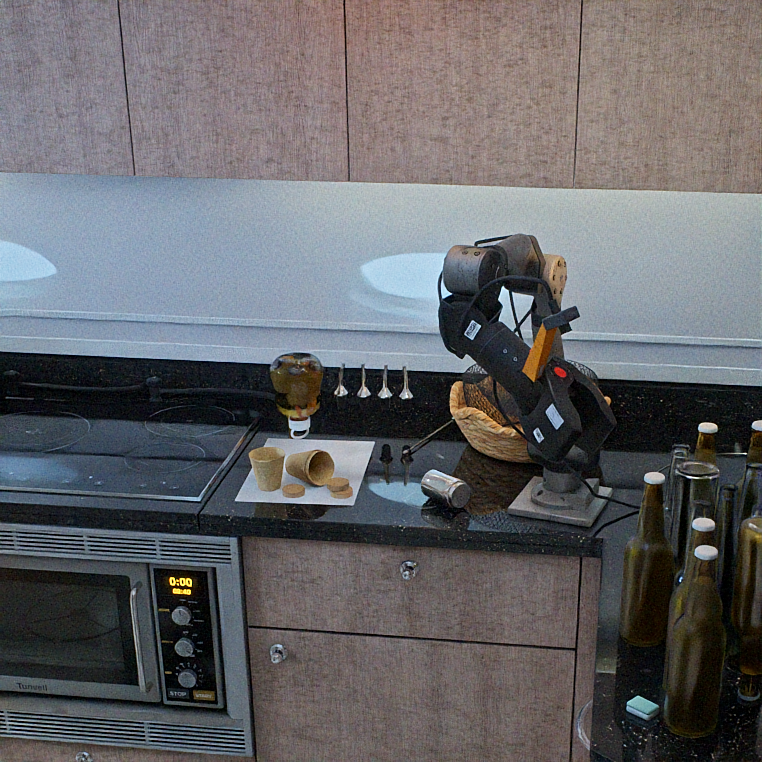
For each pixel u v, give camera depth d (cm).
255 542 232.0
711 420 268.7
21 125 242.2
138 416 270.3
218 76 233.6
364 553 230.0
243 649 240.3
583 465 224.6
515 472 245.9
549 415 175.9
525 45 224.5
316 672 242.0
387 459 251.4
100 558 236.1
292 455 242.0
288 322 272.5
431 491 231.7
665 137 227.8
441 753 246.0
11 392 283.3
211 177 241.5
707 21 219.0
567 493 228.1
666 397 267.9
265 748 251.0
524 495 233.2
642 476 244.2
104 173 243.9
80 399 279.3
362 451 254.9
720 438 261.1
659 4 218.9
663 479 180.5
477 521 226.9
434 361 272.5
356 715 244.9
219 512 230.1
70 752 257.7
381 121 233.1
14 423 266.8
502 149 232.4
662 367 266.5
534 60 225.3
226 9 228.5
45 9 232.7
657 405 268.9
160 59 233.7
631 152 229.6
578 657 233.2
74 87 237.9
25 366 284.3
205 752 251.5
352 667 240.5
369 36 227.3
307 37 228.7
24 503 233.5
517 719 240.5
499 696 238.9
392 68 229.0
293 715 246.8
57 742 257.1
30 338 282.6
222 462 248.8
